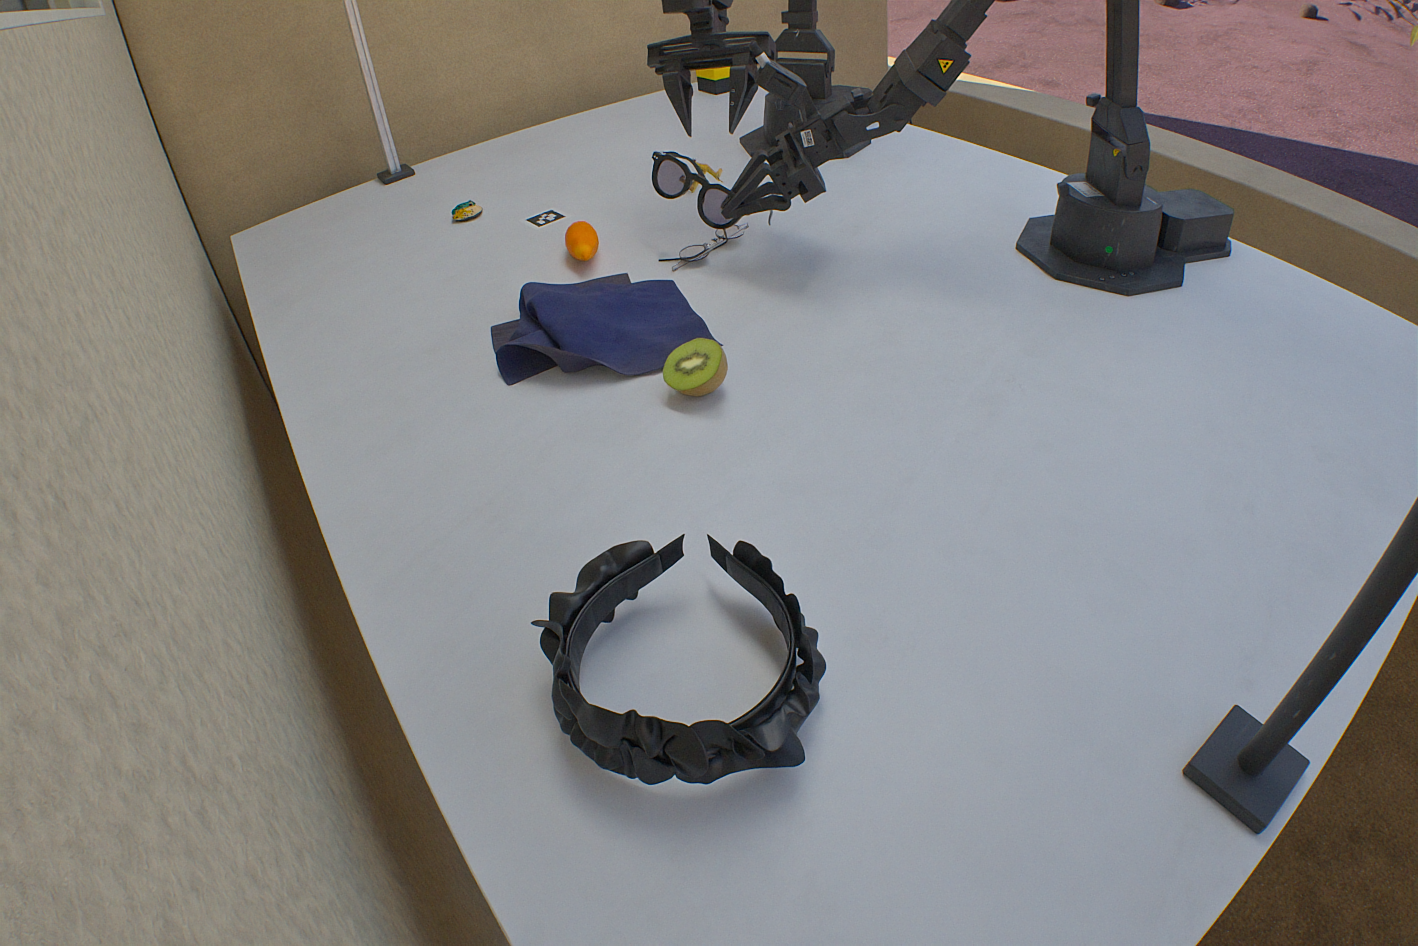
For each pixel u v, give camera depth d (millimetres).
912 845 384
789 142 853
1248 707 410
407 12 1325
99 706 224
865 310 800
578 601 482
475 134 1543
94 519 298
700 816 411
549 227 1053
